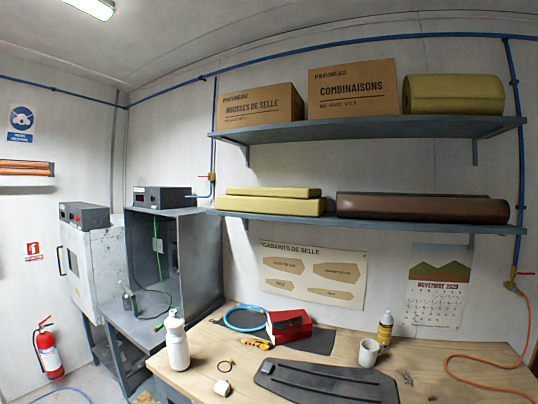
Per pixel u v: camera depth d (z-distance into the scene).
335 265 0.997
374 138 0.914
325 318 1.022
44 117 1.127
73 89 1.304
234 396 0.583
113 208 1.720
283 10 0.919
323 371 0.689
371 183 0.931
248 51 1.200
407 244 0.862
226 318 1.059
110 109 1.636
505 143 0.662
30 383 0.844
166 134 1.514
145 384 1.158
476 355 0.613
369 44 0.907
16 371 0.782
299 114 0.946
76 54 1.053
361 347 0.719
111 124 1.662
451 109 0.604
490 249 0.696
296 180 1.085
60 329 1.173
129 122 1.765
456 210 0.584
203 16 0.943
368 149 0.933
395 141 0.880
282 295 1.118
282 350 0.830
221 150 1.285
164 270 1.465
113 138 1.692
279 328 0.852
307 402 0.553
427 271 0.817
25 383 0.810
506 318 0.637
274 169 1.136
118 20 0.862
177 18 0.934
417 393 0.527
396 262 0.881
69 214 1.049
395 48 0.855
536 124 0.586
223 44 1.206
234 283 1.261
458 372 0.562
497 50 0.642
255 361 0.760
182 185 1.436
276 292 1.133
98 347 1.351
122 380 1.001
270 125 0.833
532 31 0.541
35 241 1.091
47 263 1.162
